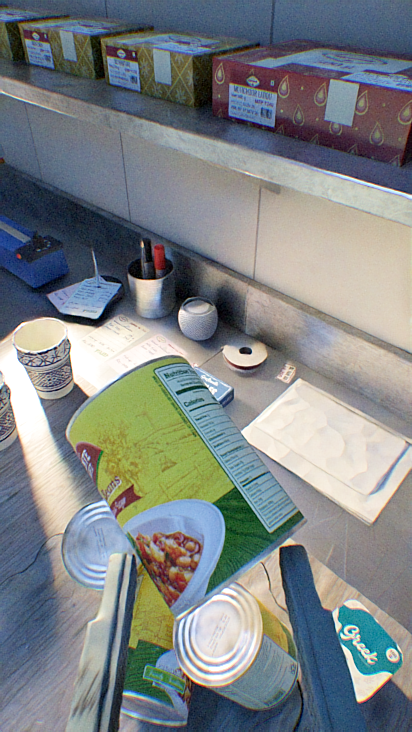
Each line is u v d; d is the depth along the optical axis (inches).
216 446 8.58
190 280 33.96
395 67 15.23
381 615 19.25
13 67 24.37
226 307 32.69
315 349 28.87
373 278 24.40
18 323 33.72
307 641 6.97
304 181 14.50
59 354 26.21
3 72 23.54
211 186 28.93
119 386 8.87
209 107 18.76
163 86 19.27
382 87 13.36
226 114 17.37
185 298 35.44
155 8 25.40
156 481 8.23
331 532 21.96
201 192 29.75
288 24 21.06
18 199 46.24
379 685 15.78
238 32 22.85
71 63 22.73
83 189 38.66
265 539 7.85
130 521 8.51
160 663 15.42
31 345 27.86
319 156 14.70
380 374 26.41
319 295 27.35
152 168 31.76
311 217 25.15
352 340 26.58
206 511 7.96
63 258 37.03
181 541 7.91
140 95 20.16
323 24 20.07
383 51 17.18
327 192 14.15
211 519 7.90
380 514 22.62
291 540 21.63
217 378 28.15
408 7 17.75
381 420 26.91
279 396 27.91
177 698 15.12
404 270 23.02
